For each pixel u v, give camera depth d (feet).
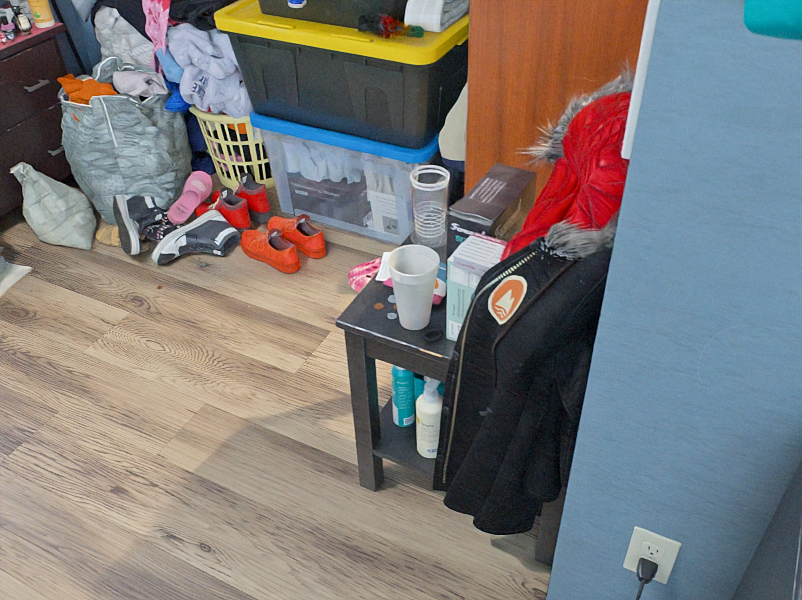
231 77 8.376
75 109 8.468
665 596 3.972
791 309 2.656
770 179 2.421
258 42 7.553
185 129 9.094
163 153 8.765
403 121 7.341
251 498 5.914
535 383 3.761
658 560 3.800
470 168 7.472
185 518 5.788
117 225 8.611
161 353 7.252
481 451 4.504
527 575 5.337
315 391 6.800
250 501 5.893
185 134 9.100
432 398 5.175
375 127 7.569
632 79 4.486
